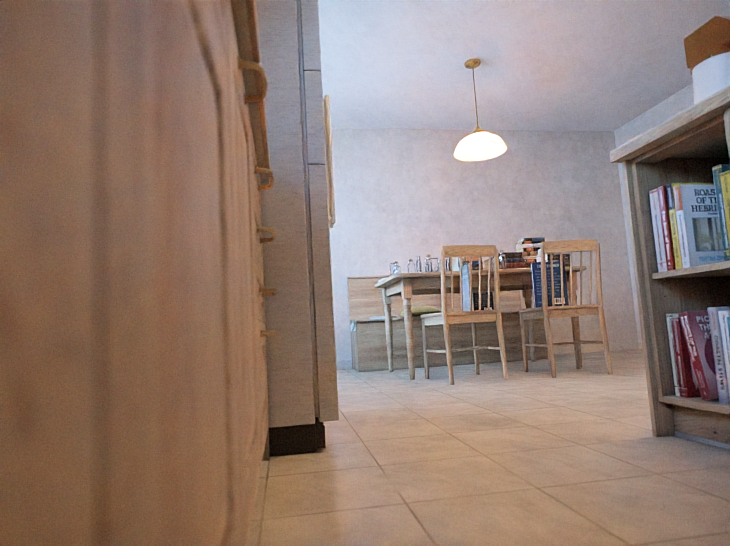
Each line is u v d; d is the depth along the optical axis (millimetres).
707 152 1563
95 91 166
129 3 210
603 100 4733
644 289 1547
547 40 3658
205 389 373
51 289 129
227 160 587
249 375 813
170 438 265
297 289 1574
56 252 133
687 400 1402
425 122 5013
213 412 408
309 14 1685
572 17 3394
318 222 1609
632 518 911
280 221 1590
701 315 1438
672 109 4713
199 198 380
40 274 124
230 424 526
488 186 5226
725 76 1411
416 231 5046
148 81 236
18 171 115
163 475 254
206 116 435
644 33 3637
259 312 1196
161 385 258
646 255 1541
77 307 145
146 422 211
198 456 334
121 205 189
